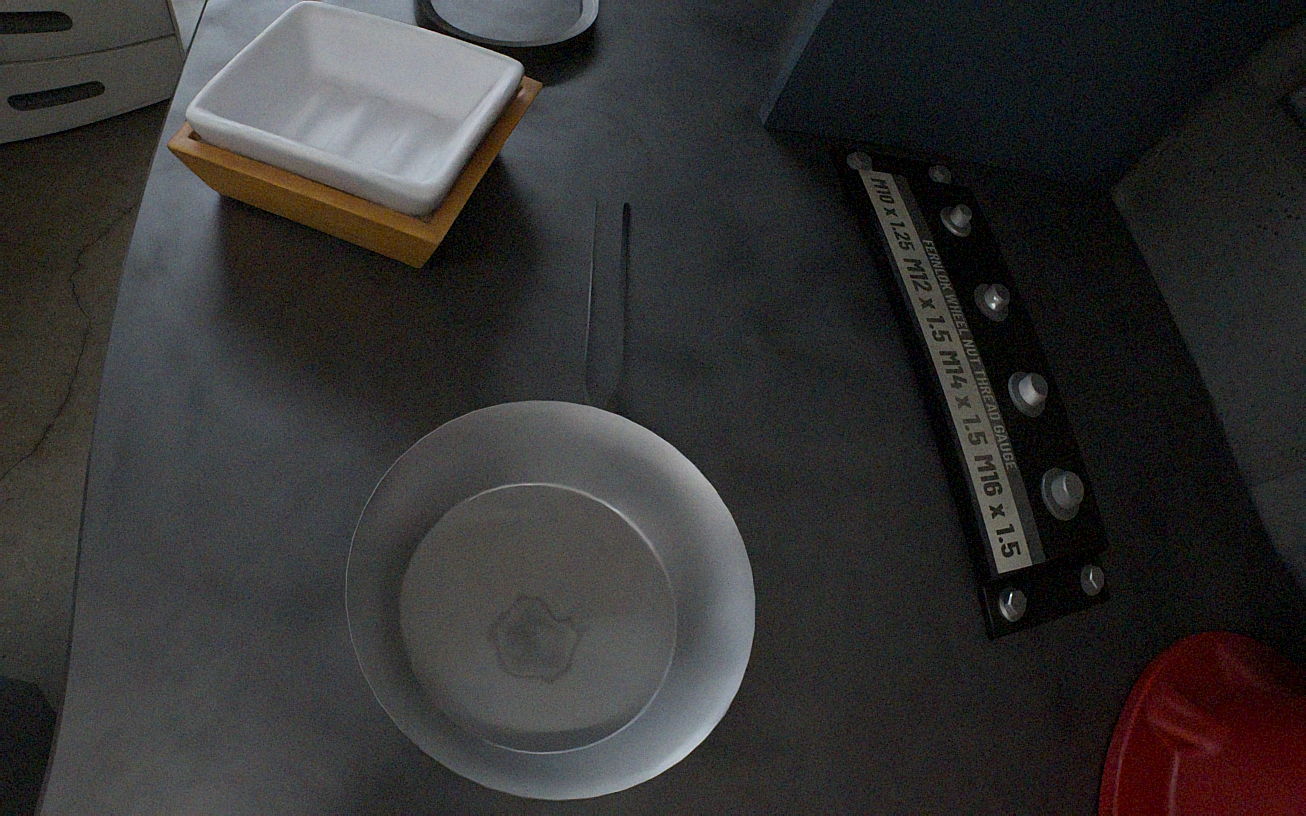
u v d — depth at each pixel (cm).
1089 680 28.2
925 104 37.4
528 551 24.5
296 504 23.2
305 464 23.9
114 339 23.5
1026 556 28.4
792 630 25.9
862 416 31.0
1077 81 36.1
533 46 34.5
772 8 44.3
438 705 21.4
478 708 21.7
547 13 38.0
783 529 27.7
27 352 104.2
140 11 114.9
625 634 24.1
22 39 107.8
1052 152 42.1
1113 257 43.3
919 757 24.8
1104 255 43.0
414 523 22.8
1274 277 36.1
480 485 24.6
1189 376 40.5
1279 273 35.8
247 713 19.7
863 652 26.2
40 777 69.5
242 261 26.5
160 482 22.0
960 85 36.2
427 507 23.1
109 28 113.9
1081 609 29.2
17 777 66.1
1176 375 40.0
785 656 25.4
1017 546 28.5
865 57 33.9
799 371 31.1
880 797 23.8
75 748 17.6
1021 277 38.7
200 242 26.3
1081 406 35.5
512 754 20.9
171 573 20.8
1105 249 43.4
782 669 25.2
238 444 23.4
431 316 27.7
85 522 20.5
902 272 33.6
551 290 29.7
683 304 31.1
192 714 19.1
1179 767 25.8
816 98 36.3
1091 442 34.6
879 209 35.3
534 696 22.4
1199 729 25.7
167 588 20.6
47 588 90.2
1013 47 33.6
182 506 21.9
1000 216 40.7
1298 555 35.3
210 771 18.5
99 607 19.5
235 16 32.4
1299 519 35.2
